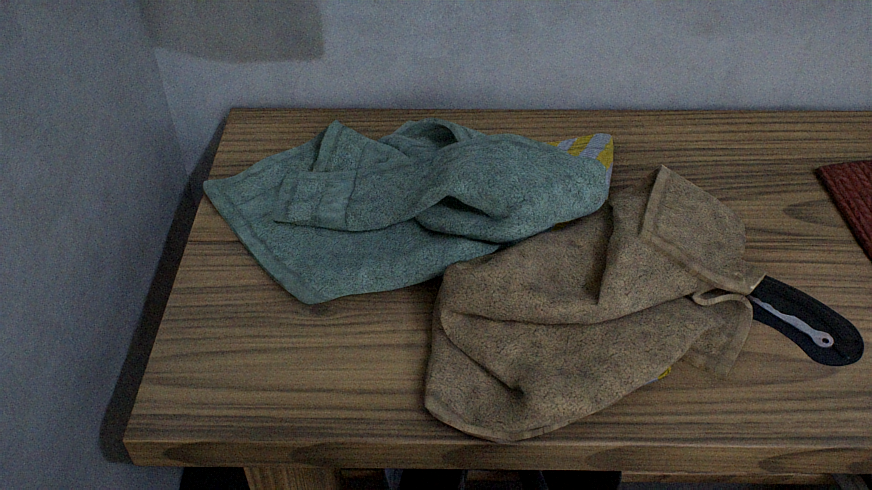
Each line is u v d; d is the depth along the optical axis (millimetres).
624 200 578
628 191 612
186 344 547
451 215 576
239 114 732
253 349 544
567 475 825
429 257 564
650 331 516
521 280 509
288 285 569
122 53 650
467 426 484
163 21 700
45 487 530
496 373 508
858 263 599
